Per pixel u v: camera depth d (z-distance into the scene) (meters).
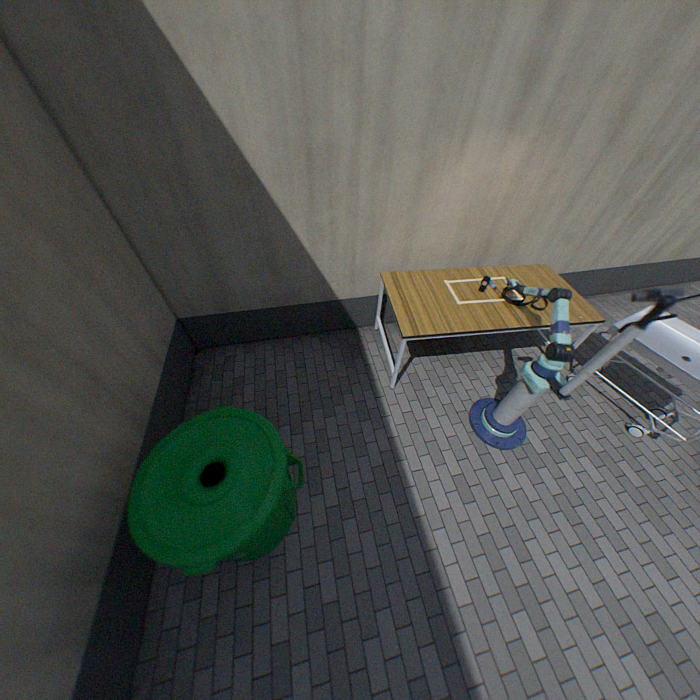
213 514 1.194
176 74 1.433
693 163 2.569
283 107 1.624
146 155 1.644
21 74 1.304
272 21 1.375
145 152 1.633
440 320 2.202
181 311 2.496
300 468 1.569
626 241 3.148
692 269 3.883
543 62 1.747
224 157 1.736
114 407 1.583
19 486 1.033
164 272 2.195
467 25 1.544
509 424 2.293
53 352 1.253
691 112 2.205
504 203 2.429
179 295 2.374
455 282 2.553
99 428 1.451
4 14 1.193
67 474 1.232
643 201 2.770
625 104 2.046
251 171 1.824
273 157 1.795
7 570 0.956
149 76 1.417
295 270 2.451
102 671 1.258
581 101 1.964
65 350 1.317
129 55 1.353
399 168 2.019
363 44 1.507
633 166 2.449
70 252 1.435
